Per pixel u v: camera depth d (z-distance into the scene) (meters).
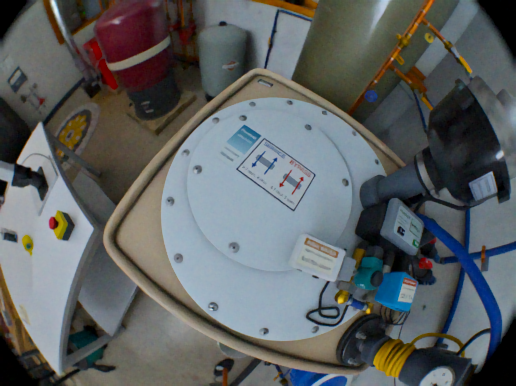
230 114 0.360
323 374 0.274
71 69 1.212
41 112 1.042
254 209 0.282
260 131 0.337
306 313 0.241
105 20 0.373
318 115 0.397
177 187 0.291
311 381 0.284
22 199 0.262
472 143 0.064
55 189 0.336
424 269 0.241
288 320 0.235
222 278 0.250
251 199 0.287
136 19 0.493
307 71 0.743
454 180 0.101
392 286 0.181
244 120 0.341
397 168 0.404
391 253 0.253
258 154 0.318
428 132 0.142
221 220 0.269
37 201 0.284
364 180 0.350
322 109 0.409
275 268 0.254
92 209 0.886
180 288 0.244
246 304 0.239
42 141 0.376
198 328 0.207
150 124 1.351
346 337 0.223
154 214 0.281
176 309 0.214
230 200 0.282
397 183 0.235
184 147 0.319
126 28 0.503
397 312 0.241
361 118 0.819
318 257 0.204
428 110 0.633
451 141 0.095
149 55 0.791
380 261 0.200
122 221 0.265
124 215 0.263
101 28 0.402
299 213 0.290
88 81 1.124
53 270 0.243
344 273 0.198
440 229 0.169
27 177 0.220
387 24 0.279
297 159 0.326
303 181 0.311
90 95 1.234
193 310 0.233
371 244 0.259
